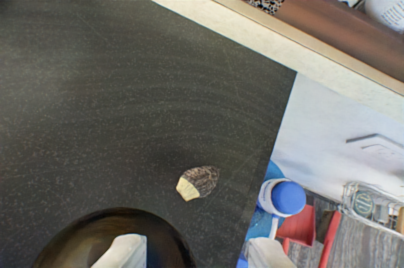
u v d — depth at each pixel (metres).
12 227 0.257
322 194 1.141
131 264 0.101
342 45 0.311
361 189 0.882
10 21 0.297
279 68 0.358
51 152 0.278
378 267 1.217
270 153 0.329
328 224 1.168
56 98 0.290
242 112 0.333
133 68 0.316
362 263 1.204
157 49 0.327
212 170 0.290
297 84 0.462
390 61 0.306
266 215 1.153
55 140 0.281
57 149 0.280
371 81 0.328
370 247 1.229
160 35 0.332
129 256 0.101
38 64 0.294
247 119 0.333
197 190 0.275
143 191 0.289
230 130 0.325
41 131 0.280
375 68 0.325
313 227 1.154
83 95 0.297
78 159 0.282
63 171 0.277
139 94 0.310
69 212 0.270
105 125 0.295
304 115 0.557
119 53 0.316
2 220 0.257
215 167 0.299
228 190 0.309
